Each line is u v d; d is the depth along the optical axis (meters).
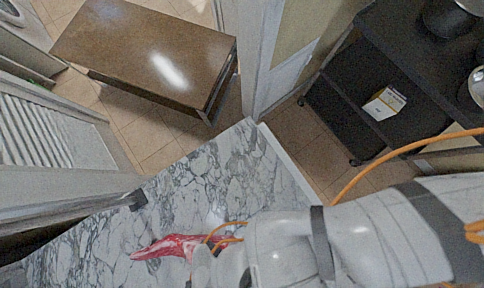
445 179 0.136
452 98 0.651
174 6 1.803
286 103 1.562
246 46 0.698
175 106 1.389
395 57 0.672
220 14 1.432
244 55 0.766
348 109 1.366
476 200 0.114
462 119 0.615
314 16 0.693
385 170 1.429
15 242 0.682
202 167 0.598
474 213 0.111
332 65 1.067
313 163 1.446
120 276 0.529
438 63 0.683
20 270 0.525
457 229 0.106
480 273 0.106
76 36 1.206
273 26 0.554
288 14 0.576
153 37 1.199
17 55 1.365
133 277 0.528
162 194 0.580
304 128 1.511
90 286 0.524
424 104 1.008
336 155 1.458
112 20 1.232
